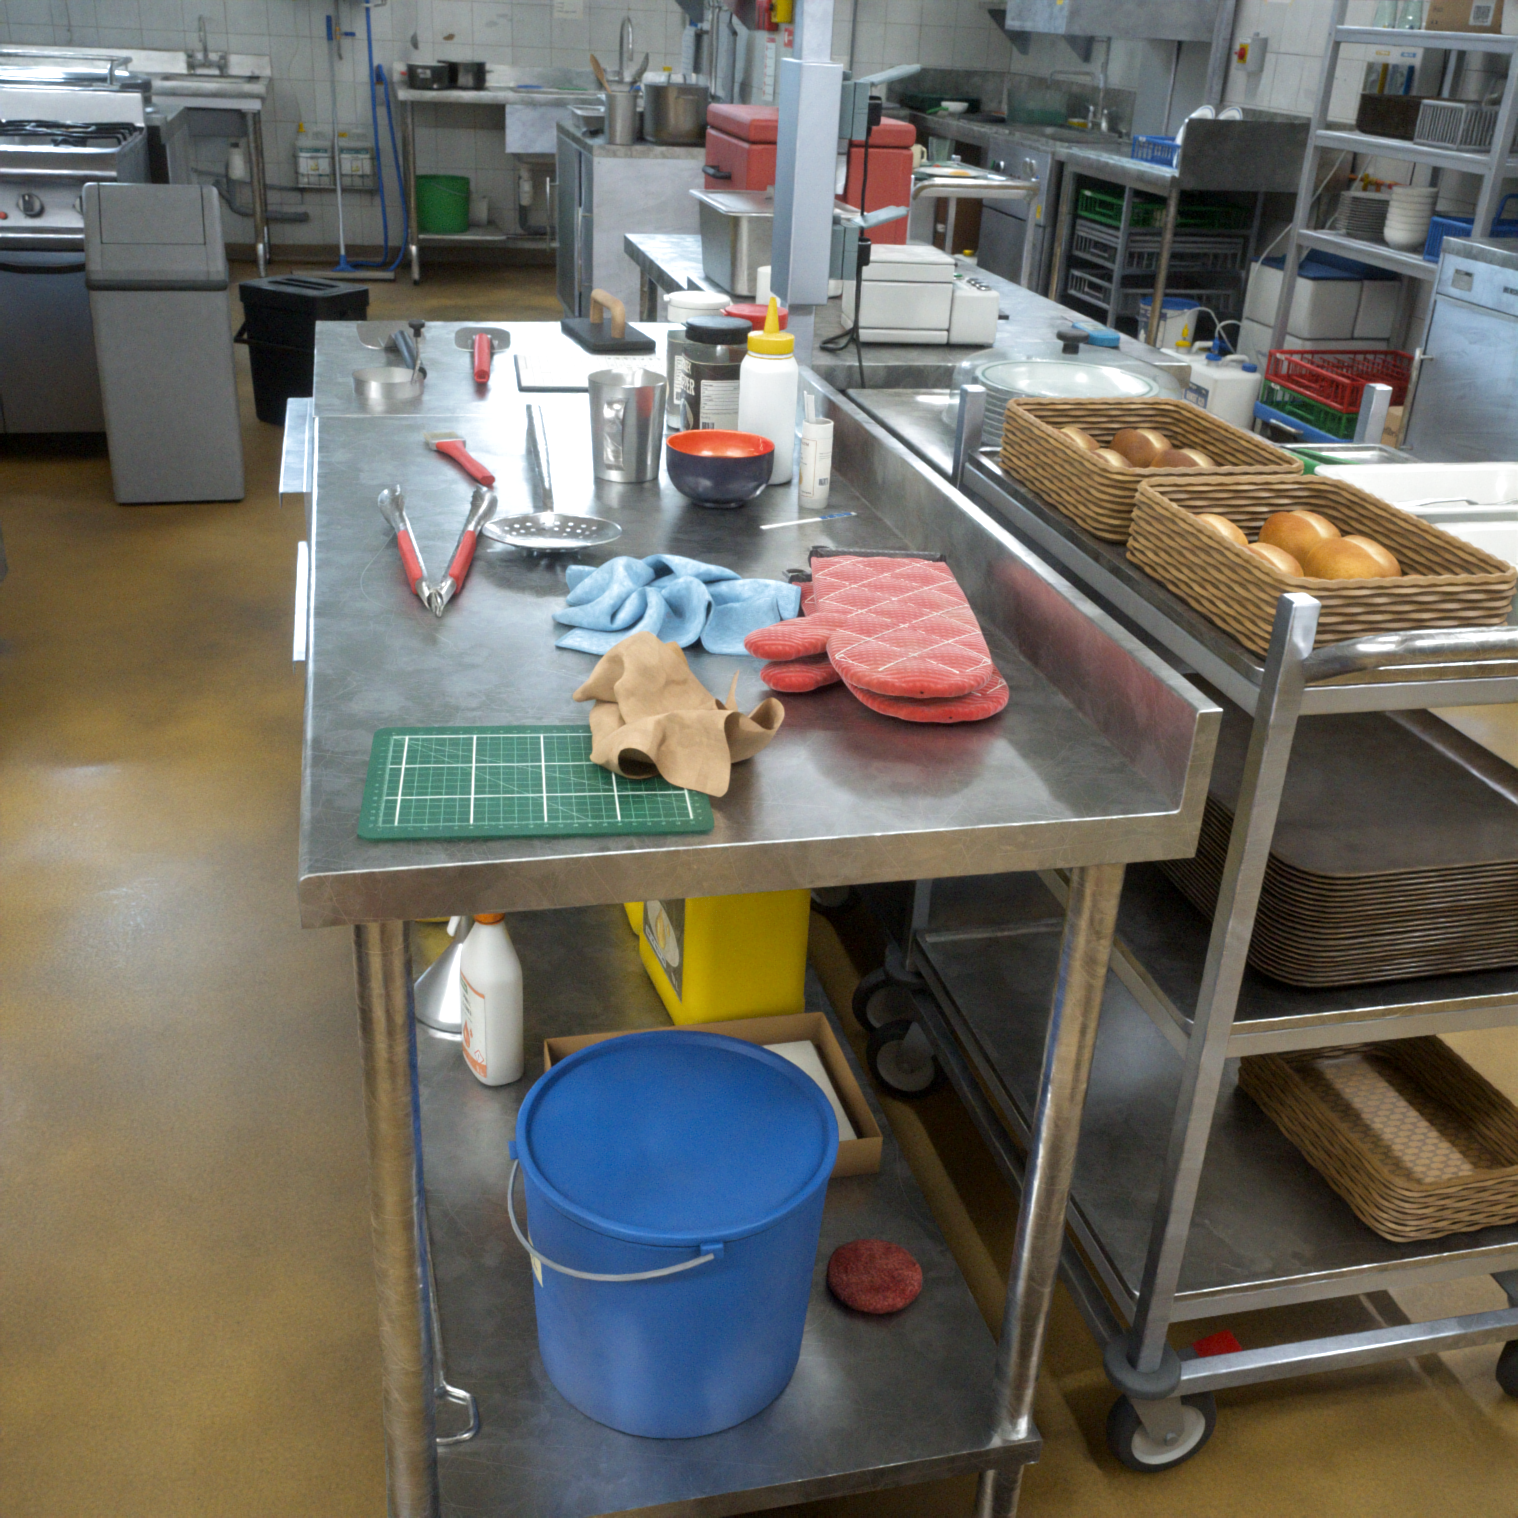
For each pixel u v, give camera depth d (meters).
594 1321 1.391
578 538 1.646
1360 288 5.586
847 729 1.260
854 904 2.665
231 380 4.453
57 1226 1.950
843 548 1.673
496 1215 1.691
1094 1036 1.277
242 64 7.940
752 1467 1.418
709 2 6.134
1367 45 5.793
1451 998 1.481
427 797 1.114
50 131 4.732
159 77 7.538
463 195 7.933
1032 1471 1.696
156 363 4.372
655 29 8.356
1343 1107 1.859
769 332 1.819
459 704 1.265
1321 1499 1.682
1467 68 5.289
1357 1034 1.474
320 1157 2.087
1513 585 1.326
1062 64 8.226
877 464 1.786
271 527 4.421
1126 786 1.192
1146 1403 1.634
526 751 1.188
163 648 3.605
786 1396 1.492
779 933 1.927
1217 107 6.709
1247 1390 1.811
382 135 8.264
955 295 2.546
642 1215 1.348
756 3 5.580
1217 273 6.402
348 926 2.595
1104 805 1.162
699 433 1.823
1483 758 1.689
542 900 1.064
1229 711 1.793
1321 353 5.515
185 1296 1.858
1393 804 1.599
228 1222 1.971
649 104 5.852
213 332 4.380
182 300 4.323
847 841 1.101
